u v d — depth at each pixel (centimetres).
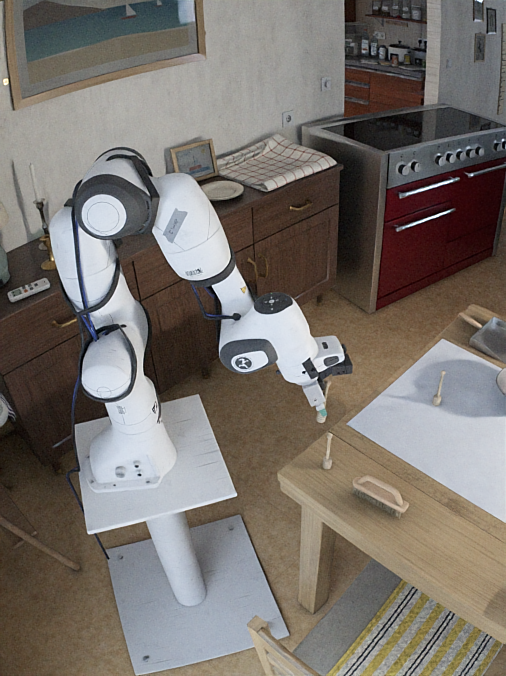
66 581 172.7
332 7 260.0
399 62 492.6
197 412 135.8
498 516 105.8
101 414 211.4
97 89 193.9
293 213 243.2
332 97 293.9
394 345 272.0
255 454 219.9
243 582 172.6
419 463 119.4
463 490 112.3
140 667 146.3
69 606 164.5
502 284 314.6
